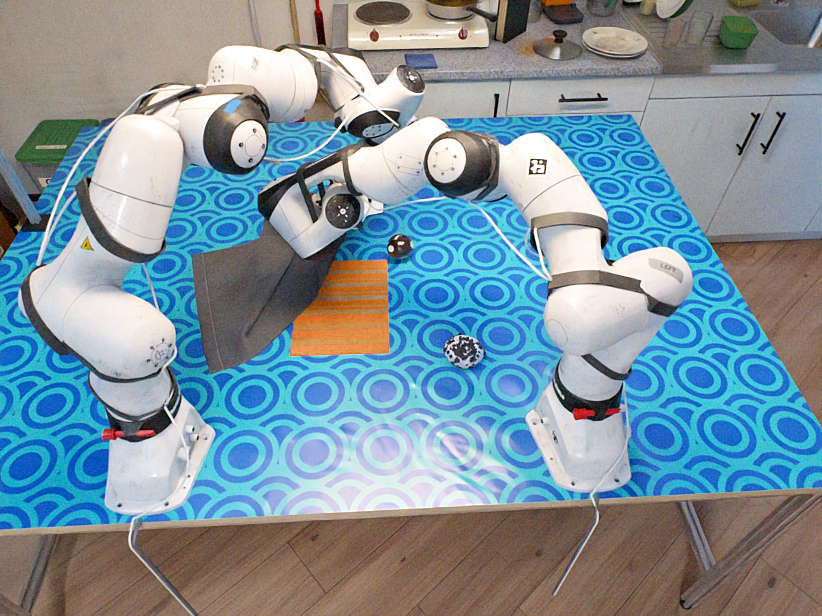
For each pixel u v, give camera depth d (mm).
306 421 1135
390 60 1962
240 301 1342
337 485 1046
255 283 1368
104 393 912
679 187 2352
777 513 1208
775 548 1745
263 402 1164
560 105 2051
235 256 1449
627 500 1044
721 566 1432
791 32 2349
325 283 1387
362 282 1390
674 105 2082
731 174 2322
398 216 1563
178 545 1740
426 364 1230
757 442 1110
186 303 1344
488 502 1026
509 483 1051
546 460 1073
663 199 1621
